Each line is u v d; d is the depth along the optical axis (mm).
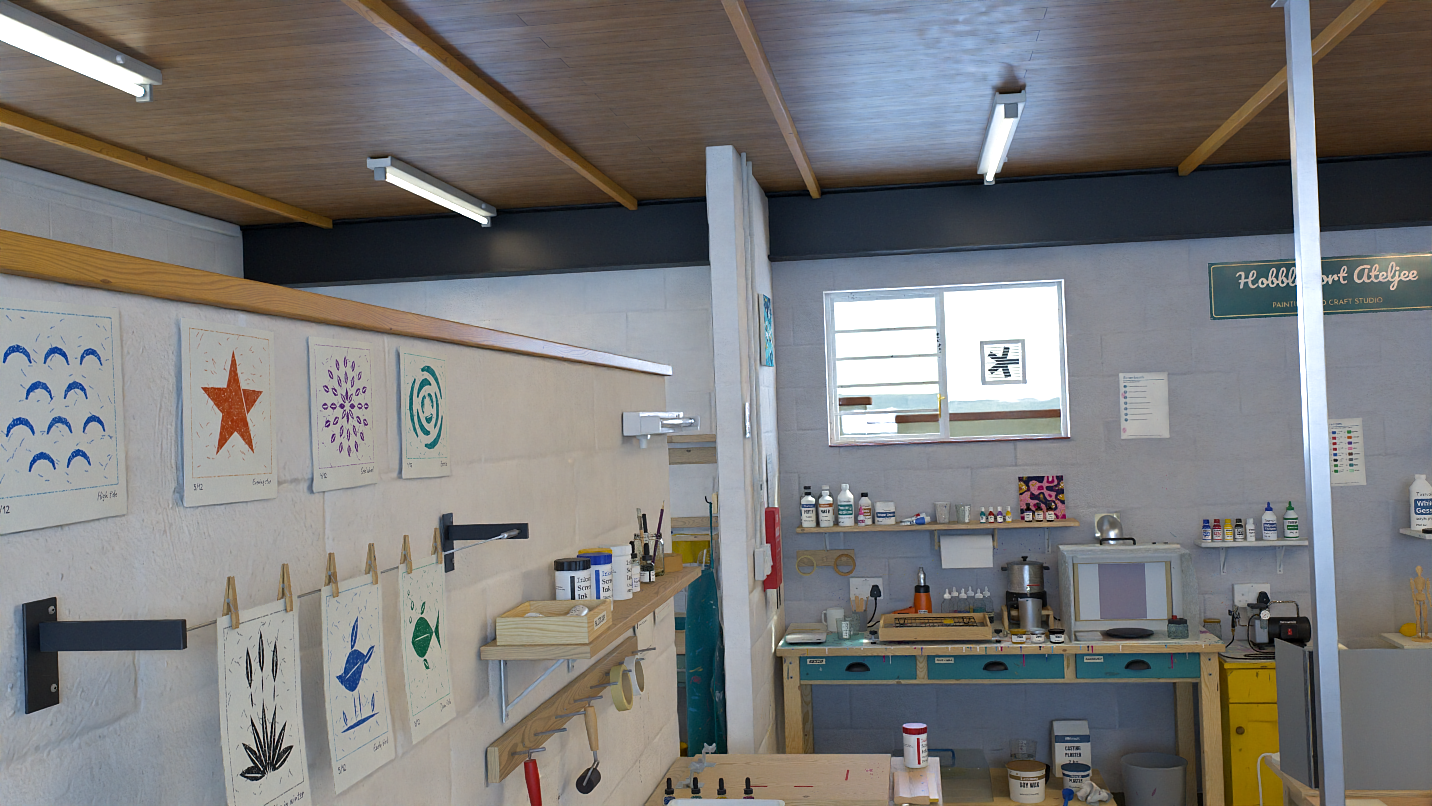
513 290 6307
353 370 1691
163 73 3665
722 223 4888
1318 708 3321
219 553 1361
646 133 4645
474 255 6226
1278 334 5774
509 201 5928
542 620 2141
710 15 3324
